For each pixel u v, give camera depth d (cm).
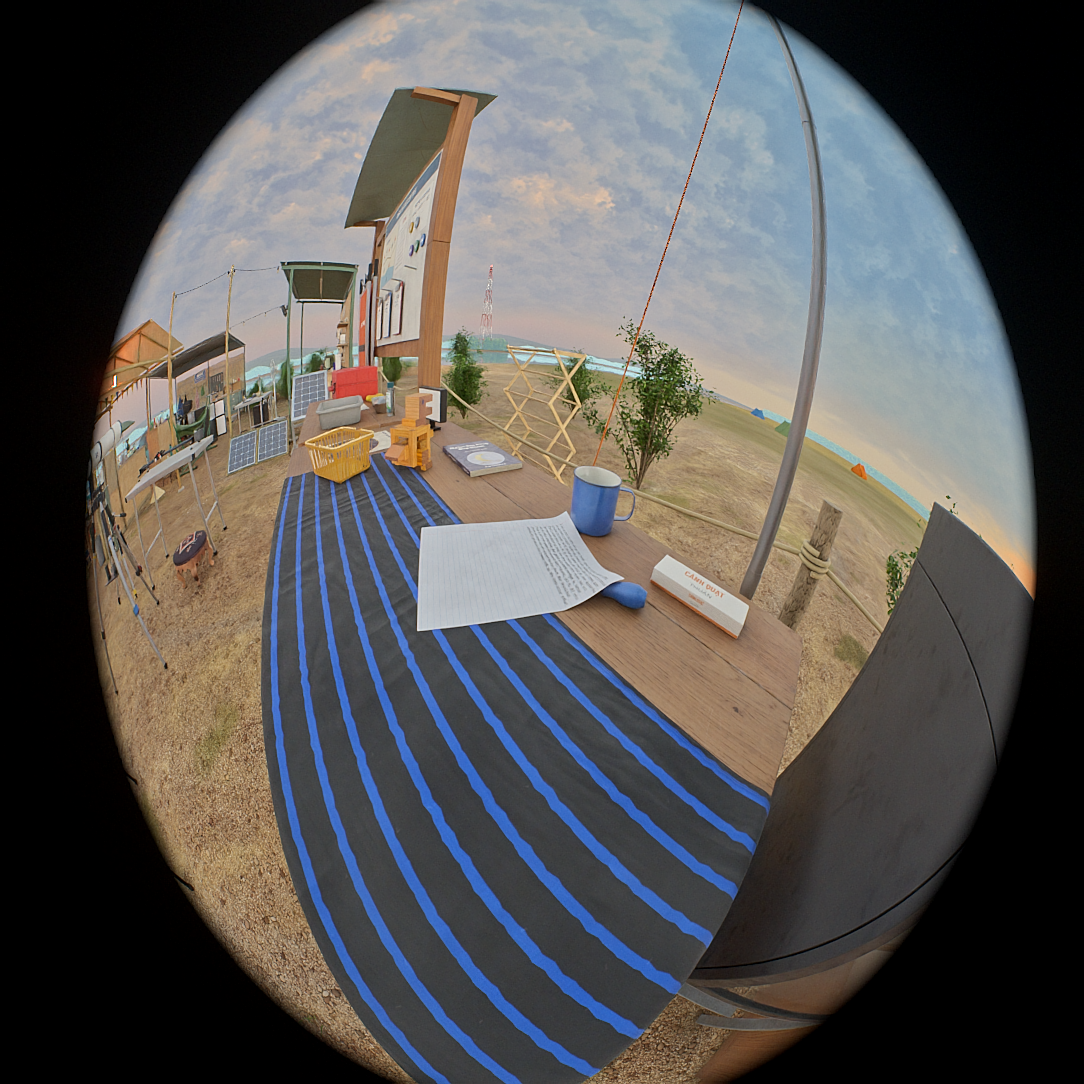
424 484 62.3
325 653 25.2
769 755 22.6
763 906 15.7
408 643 29.6
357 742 19.4
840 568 248.4
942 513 12.9
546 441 423.2
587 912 12.8
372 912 9.2
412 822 15.9
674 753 23.7
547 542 50.5
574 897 13.7
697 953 9.0
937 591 12.1
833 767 21.9
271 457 275.8
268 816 41.8
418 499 56.5
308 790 14.1
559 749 23.5
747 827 16.8
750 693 29.4
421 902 11.3
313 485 55.7
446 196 77.7
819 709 108.2
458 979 7.4
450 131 62.2
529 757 22.6
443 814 17.2
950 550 10.5
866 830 9.1
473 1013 5.4
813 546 60.4
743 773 21.4
